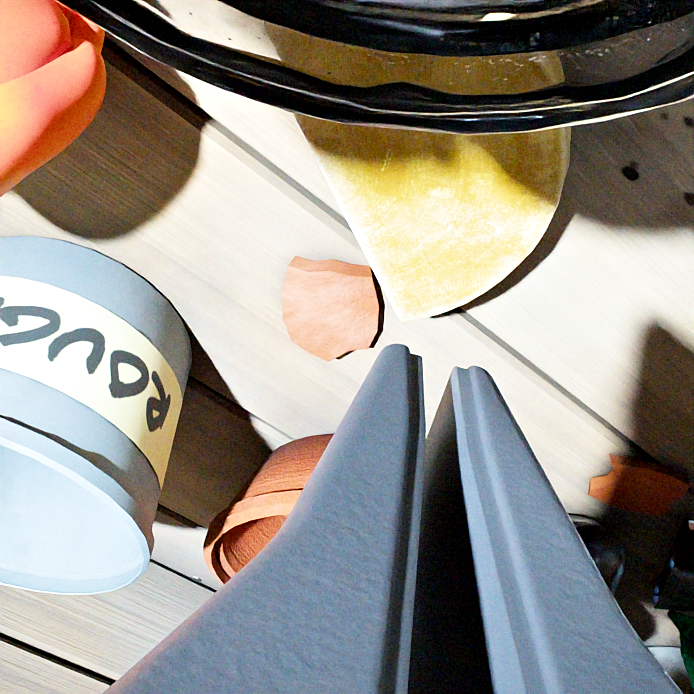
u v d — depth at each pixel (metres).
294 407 0.379
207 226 0.302
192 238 0.308
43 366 0.277
